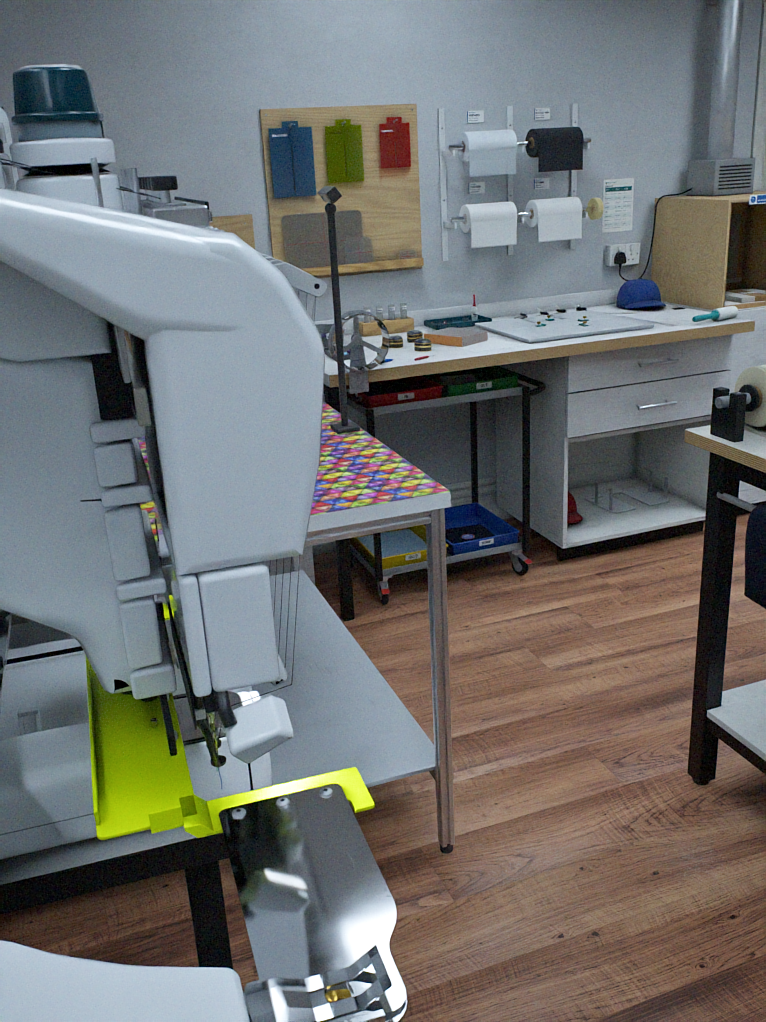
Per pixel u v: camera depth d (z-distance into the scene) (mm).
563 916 2028
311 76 3406
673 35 3847
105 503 481
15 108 393
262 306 413
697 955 1912
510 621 3319
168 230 394
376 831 2316
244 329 414
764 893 2060
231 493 435
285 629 2851
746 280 4262
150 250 390
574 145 3678
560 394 3516
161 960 1972
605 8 3712
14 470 462
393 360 3181
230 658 462
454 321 3840
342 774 518
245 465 433
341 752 2242
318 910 422
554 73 3721
